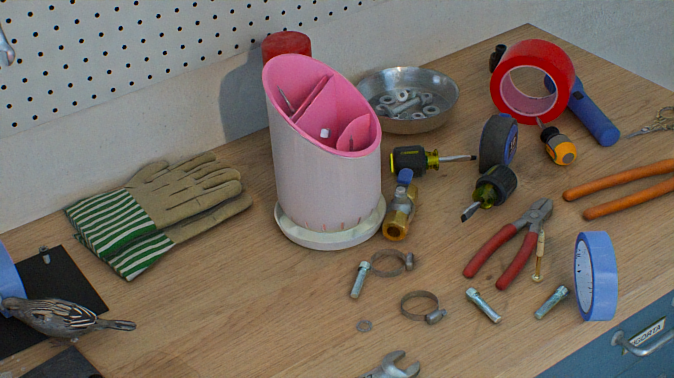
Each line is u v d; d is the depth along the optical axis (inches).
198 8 46.65
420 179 48.74
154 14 45.38
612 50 69.85
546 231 44.71
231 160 51.16
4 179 45.77
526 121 52.34
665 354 47.99
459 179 48.55
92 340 40.38
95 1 43.30
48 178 47.16
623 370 45.95
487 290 41.58
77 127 46.79
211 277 43.33
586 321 39.76
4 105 43.06
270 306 41.51
